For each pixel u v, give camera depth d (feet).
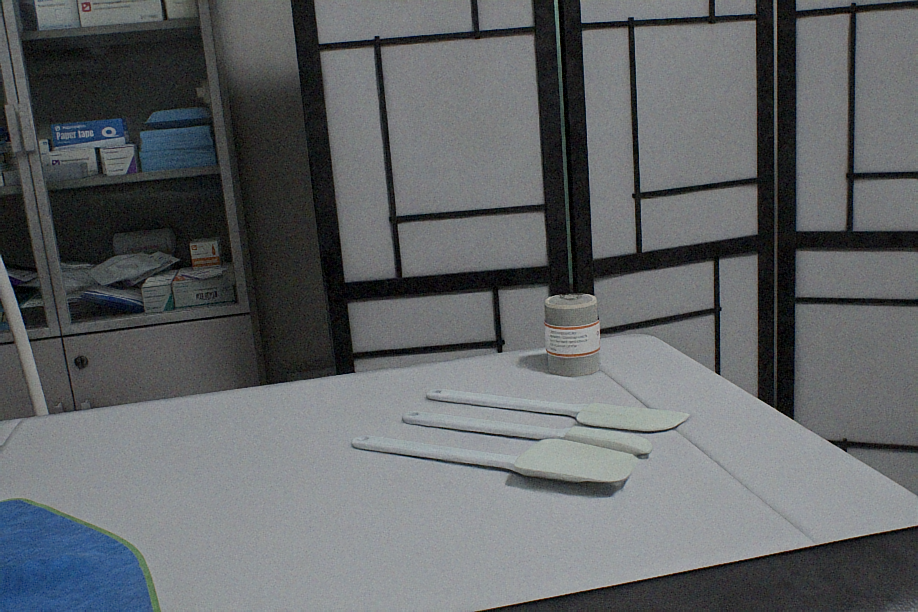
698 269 5.501
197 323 6.858
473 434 2.625
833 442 5.804
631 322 5.409
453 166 5.039
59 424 2.997
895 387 5.586
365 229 5.107
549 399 2.859
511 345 5.295
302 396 3.081
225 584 1.909
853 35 5.169
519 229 5.134
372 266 5.159
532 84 4.947
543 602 1.768
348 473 2.425
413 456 2.503
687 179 5.348
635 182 5.211
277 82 7.979
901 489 2.105
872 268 5.468
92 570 1.985
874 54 5.172
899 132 5.223
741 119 5.397
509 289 5.215
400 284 5.161
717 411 2.646
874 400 5.656
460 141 5.008
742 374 5.777
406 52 4.886
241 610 1.806
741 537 1.928
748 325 5.716
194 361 6.916
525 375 3.108
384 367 5.303
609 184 5.175
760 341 5.742
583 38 4.942
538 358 3.290
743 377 5.785
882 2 5.088
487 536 2.026
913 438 5.618
